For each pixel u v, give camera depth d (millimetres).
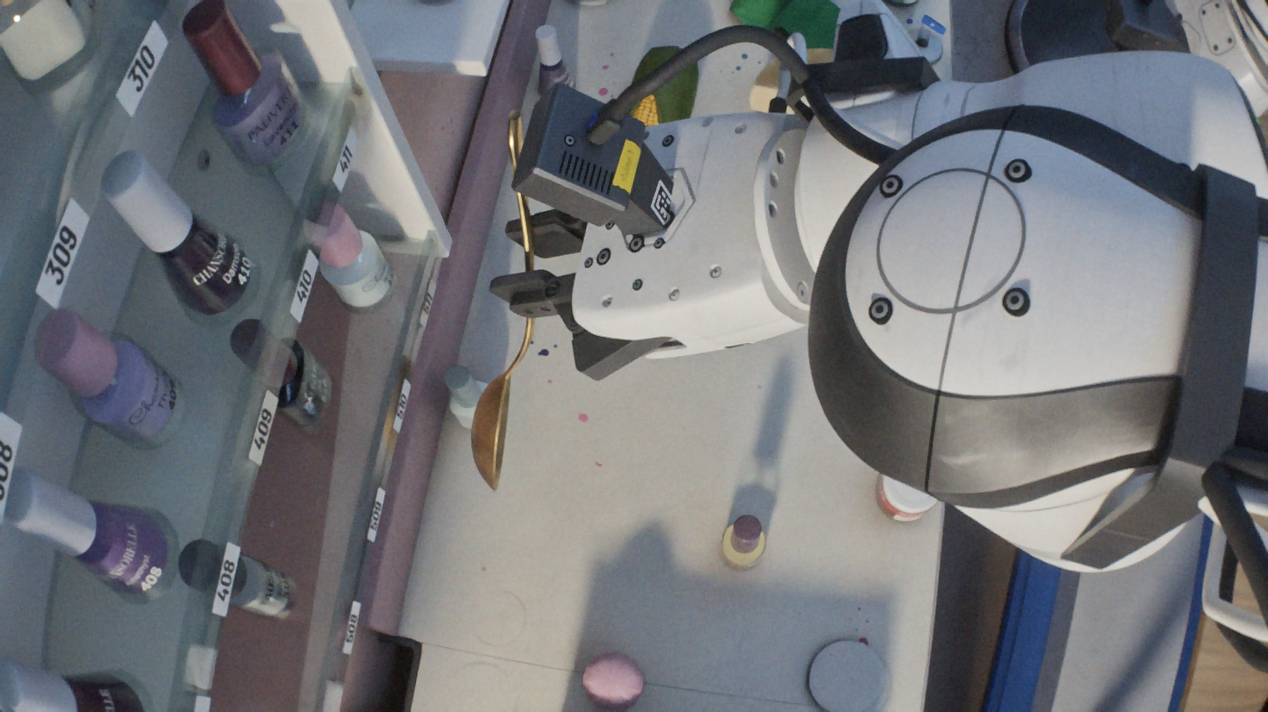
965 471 202
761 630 707
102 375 282
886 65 342
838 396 228
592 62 912
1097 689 1214
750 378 782
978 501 213
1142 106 268
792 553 727
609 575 730
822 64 357
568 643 712
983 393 194
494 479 558
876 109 340
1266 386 162
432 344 735
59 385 312
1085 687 1217
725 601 717
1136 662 1221
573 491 757
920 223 207
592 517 748
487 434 541
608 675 634
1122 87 275
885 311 206
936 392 200
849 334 216
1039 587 1376
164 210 287
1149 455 181
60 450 315
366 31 512
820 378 237
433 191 758
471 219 790
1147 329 177
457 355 801
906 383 204
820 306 232
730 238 381
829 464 751
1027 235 192
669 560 731
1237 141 247
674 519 743
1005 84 314
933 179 209
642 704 692
